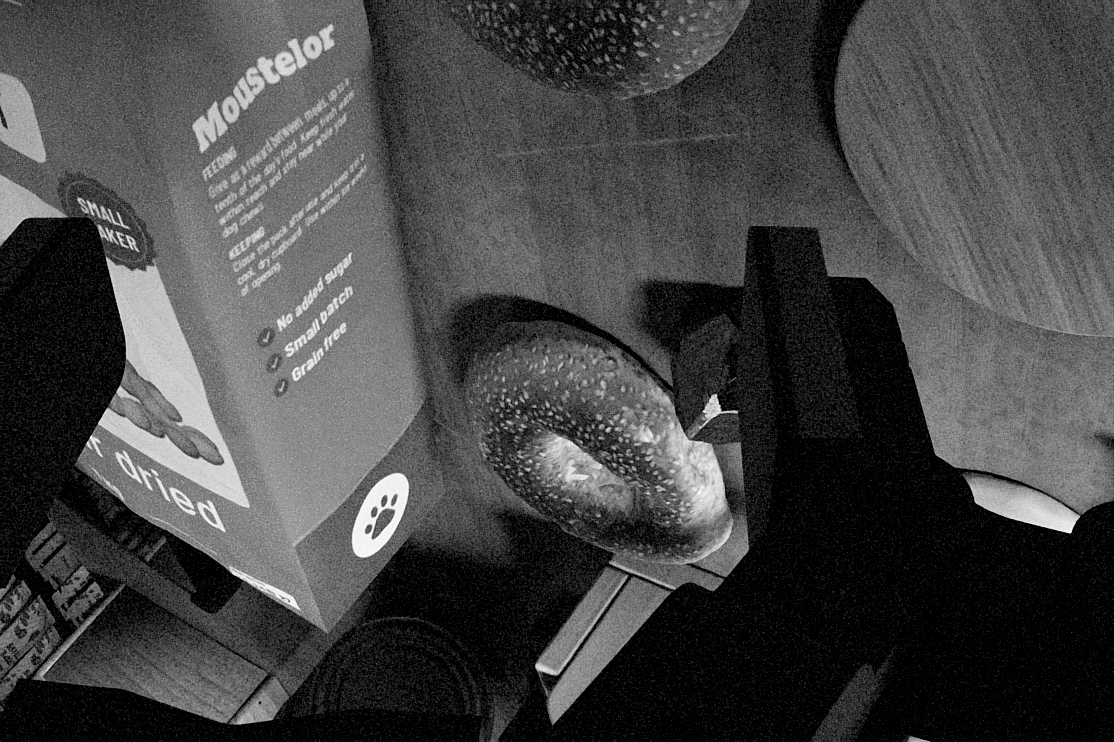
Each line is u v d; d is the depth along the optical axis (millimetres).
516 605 583
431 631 656
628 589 456
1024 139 240
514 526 524
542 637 580
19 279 115
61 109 299
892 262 300
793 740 63
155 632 1031
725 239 329
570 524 435
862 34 246
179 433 408
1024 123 237
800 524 84
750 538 113
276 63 322
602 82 275
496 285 406
